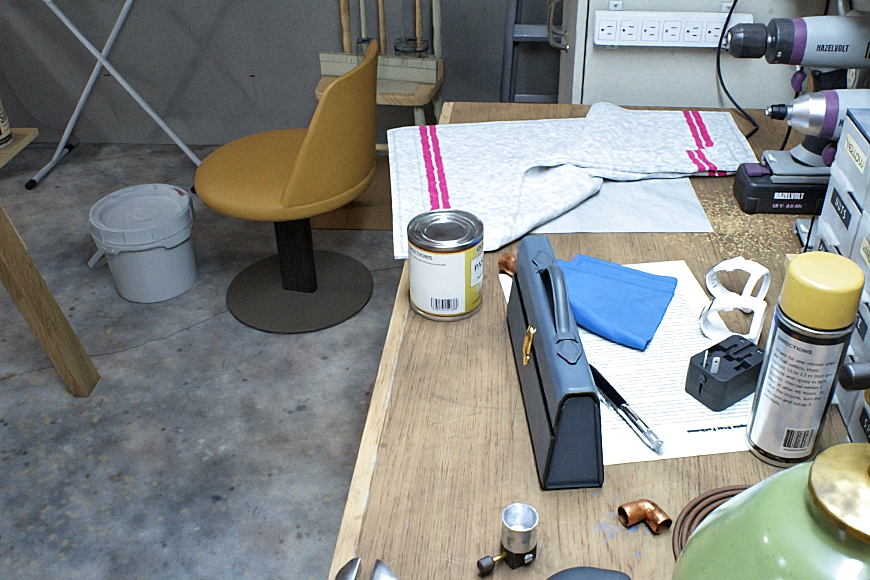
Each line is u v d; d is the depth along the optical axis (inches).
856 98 39.32
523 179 49.59
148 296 103.56
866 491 15.89
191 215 102.73
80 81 138.22
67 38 134.30
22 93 140.36
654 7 57.93
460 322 39.31
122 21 122.54
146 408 88.33
